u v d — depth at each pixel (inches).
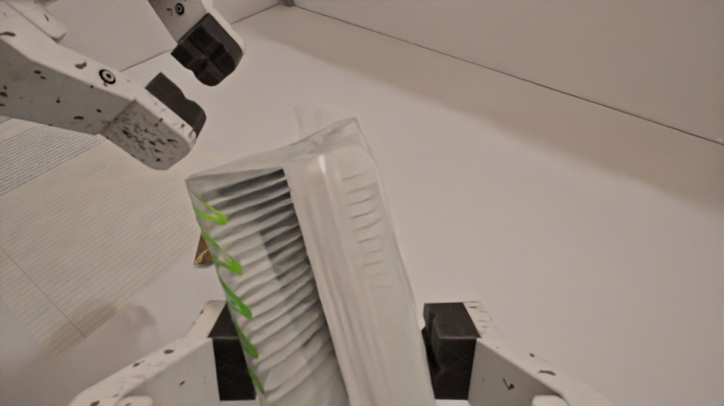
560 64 27.14
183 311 15.33
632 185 21.43
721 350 14.96
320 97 26.58
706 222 19.67
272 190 3.41
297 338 3.37
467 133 24.27
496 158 22.66
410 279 16.72
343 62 30.22
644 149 23.77
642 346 14.97
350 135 4.13
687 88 23.70
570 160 22.77
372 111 25.61
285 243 3.25
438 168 21.86
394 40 33.31
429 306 3.64
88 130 3.56
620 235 18.87
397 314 3.01
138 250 17.27
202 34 4.76
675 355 14.76
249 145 22.70
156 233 17.96
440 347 3.21
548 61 27.48
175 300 15.65
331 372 3.60
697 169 22.60
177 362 2.84
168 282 16.21
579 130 24.93
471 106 26.46
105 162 21.23
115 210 18.85
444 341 3.19
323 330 3.71
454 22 29.74
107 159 21.41
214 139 22.98
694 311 16.11
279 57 30.43
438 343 3.23
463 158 22.55
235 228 3.15
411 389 2.88
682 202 20.63
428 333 3.66
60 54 2.90
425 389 2.97
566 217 19.58
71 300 15.47
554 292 16.52
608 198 20.64
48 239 17.51
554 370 2.77
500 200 20.26
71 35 24.45
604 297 16.43
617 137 24.55
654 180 21.79
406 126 24.57
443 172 21.63
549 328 15.37
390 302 2.99
